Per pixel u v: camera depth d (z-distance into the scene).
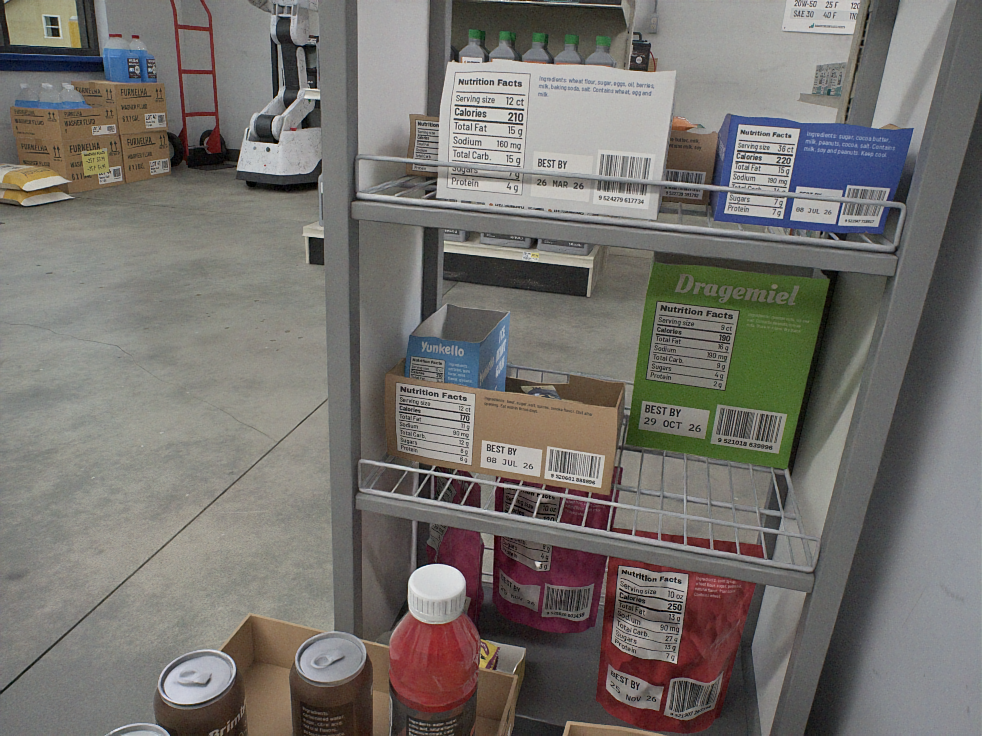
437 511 0.754
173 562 1.300
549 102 0.606
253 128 4.809
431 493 1.075
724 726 0.890
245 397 1.941
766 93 5.054
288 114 4.853
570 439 0.774
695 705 0.871
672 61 5.119
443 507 0.757
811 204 0.608
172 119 5.857
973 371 0.580
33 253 3.131
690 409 0.863
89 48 5.102
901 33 0.720
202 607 1.199
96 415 1.798
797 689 0.723
